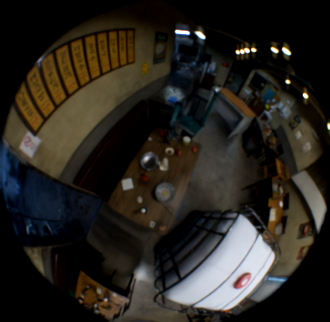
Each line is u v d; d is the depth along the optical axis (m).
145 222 0.897
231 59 2.471
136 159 1.167
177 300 0.266
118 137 1.200
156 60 1.048
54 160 0.509
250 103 3.186
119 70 0.693
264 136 1.766
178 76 2.341
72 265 0.559
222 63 2.905
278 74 0.886
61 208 1.295
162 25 0.470
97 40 0.225
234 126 2.378
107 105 0.862
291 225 0.908
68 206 1.360
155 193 0.960
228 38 1.062
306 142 0.713
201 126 1.302
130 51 0.587
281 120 2.350
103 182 1.266
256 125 2.846
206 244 0.604
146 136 1.653
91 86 0.551
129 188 0.999
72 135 0.626
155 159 1.163
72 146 0.670
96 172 1.041
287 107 1.790
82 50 0.209
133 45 0.547
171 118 0.970
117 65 0.614
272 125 3.046
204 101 1.030
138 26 0.328
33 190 1.160
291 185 1.505
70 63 0.220
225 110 2.416
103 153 1.047
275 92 2.161
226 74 3.352
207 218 0.934
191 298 0.268
